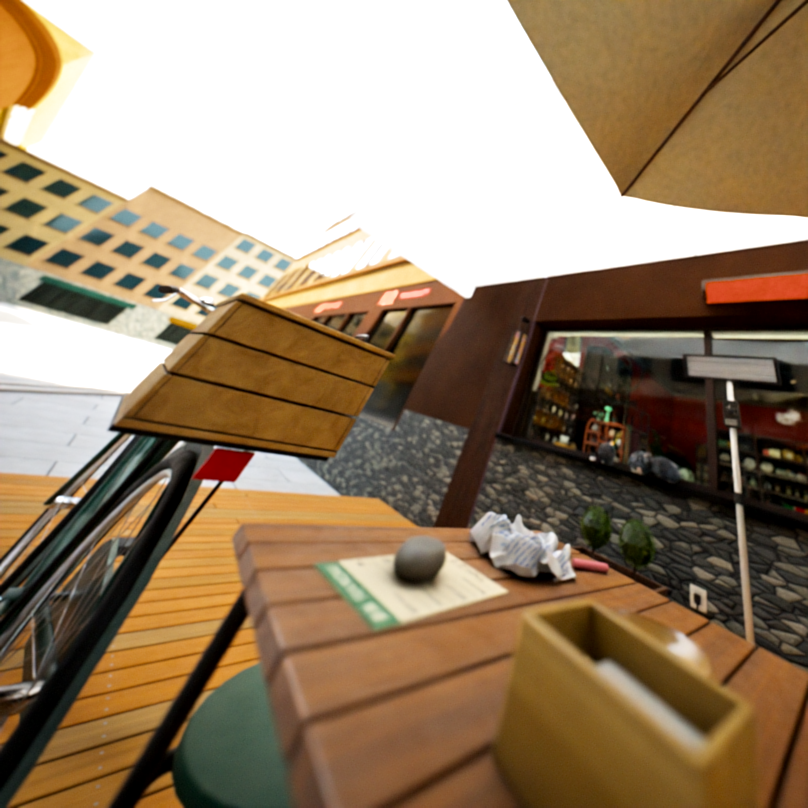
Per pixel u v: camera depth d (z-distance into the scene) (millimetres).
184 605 1225
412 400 3990
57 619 662
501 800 158
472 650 258
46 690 362
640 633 226
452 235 3749
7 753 332
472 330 4207
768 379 1725
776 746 250
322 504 2661
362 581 306
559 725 166
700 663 297
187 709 280
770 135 1189
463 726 190
